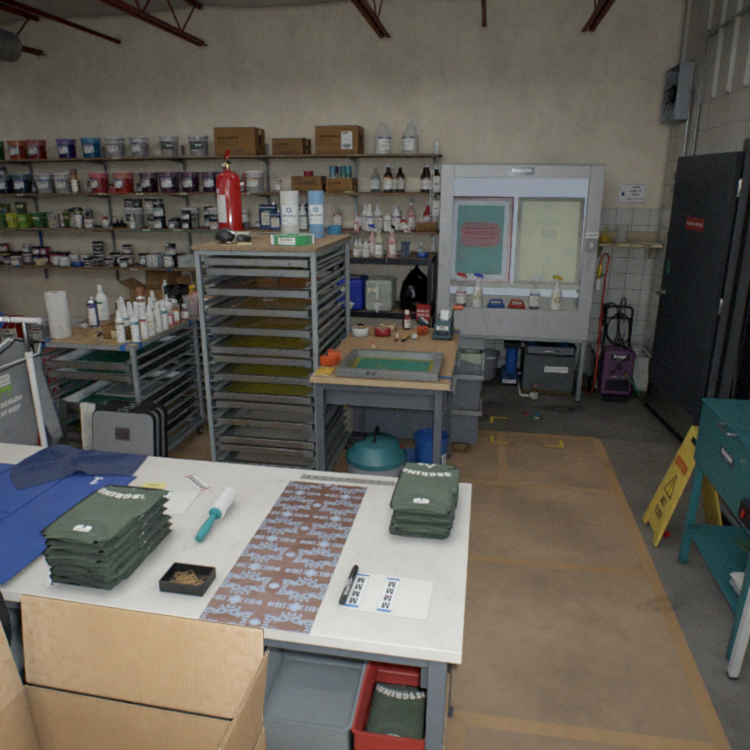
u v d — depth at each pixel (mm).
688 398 4365
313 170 6038
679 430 4501
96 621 912
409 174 5888
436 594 1431
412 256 5666
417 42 5532
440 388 2950
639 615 2675
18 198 6692
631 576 2945
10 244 6877
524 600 2780
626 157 5505
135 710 917
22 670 1892
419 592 1437
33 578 1478
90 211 6538
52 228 6289
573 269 5499
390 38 5562
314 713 1936
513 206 5520
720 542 2841
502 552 3147
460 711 2186
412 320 6308
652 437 4572
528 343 5627
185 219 6025
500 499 3677
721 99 4202
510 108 5558
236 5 5656
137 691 914
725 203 3874
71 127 6345
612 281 5840
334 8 5569
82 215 6353
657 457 4236
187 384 4418
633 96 5350
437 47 5515
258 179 5759
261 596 1421
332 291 3705
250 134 5681
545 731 2101
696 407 4245
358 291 5701
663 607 2723
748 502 2275
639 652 2460
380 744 1692
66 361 3759
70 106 6280
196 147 5879
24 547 1578
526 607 2734
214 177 6042
